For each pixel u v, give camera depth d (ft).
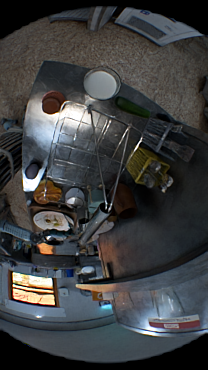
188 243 0.883
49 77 0.651
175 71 2.190
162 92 2.965
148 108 1.099
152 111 1.131
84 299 6.732
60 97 0.745
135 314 0.943
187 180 1.091
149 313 0.765
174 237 1.080
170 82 2.616
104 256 2.542
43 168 1.365
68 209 1.929
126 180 1.841
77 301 6.300
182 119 3.851
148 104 1.062
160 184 1.271
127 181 1.862
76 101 0.926
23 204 5.336
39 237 1.217
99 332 2.939
